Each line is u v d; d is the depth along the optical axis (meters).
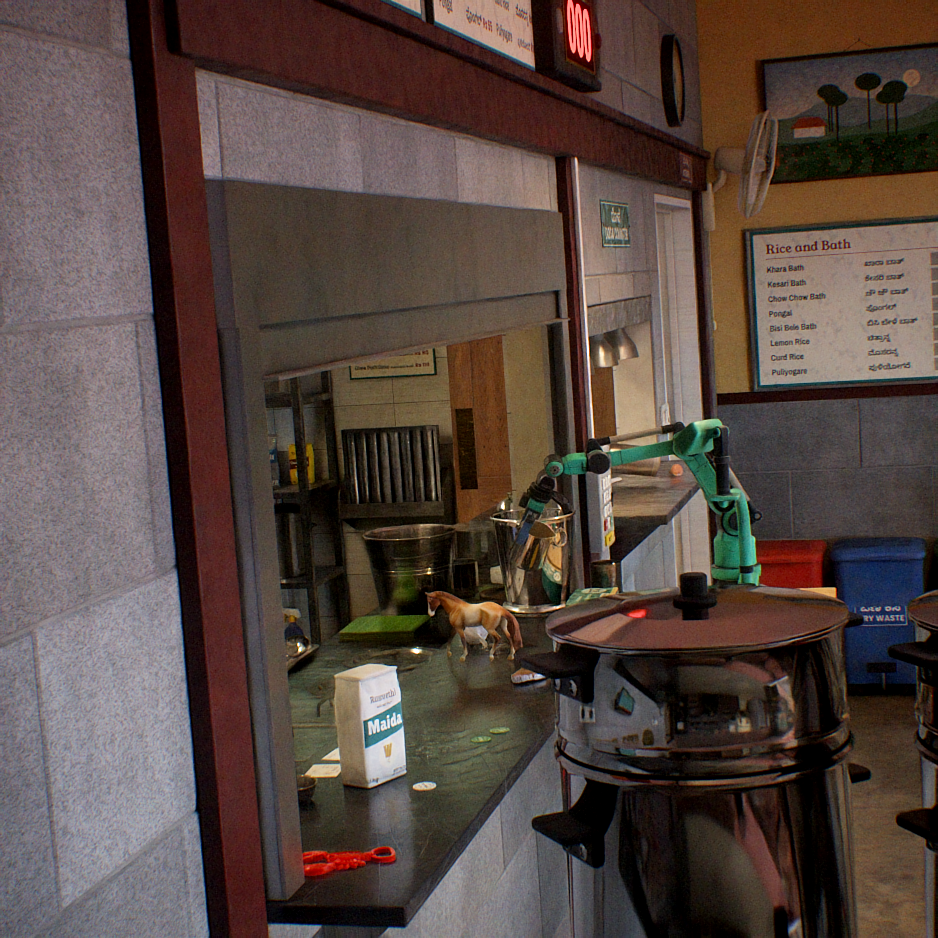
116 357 1.969
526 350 4.397
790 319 7.501
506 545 4.153
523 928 3.765
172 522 2.100
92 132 1.934
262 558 2.298
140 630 2.002
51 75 1.847
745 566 3.705
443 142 3.375
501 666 3.657
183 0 2.066
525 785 3.833
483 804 2.708
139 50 2.033
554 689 1.303
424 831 2.594
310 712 3.961
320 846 2.558
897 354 7.407
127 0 2.035
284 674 2.360
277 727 2.327
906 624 7.137
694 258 7.076
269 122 2.466
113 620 1.937
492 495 7.400
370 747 2.824
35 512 1.777
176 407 2.078
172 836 2.065
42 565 1.787
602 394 7.174
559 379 4.365
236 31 2.225
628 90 5.597
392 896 2.328
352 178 2.822
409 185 3.137
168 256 2.056
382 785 2.848
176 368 2.072
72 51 1.895
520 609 4.158
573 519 4.335
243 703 2.213
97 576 1.904
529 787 3.870
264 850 2.337
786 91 7.386
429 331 3.174
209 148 2.253
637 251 5.648
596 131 4.720
